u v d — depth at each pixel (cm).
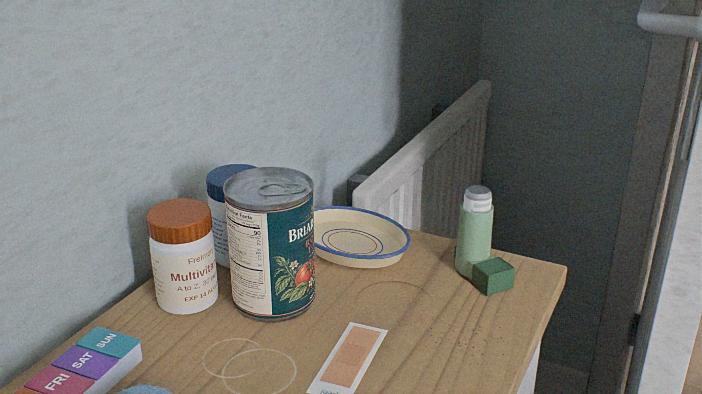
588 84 136.2
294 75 81.0
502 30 139.4
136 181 61.2
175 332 55.8
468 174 127.6
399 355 53.5
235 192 55.0
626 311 149.3
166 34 60.9
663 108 130.6
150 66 59.9
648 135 133.6
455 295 60.3
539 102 141.7
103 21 54.4
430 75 120.5
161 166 63.7
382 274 63.1
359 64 95.4
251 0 70.8
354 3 90.6
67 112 53.1
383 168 95.0
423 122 122.1
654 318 63.9
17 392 46.8
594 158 141.2
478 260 61.7
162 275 56.3
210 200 62.2
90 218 57.3
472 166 129.9
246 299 56.4
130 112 58.9
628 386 117.8
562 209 148.3
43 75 50.5
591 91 136.5
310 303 58.2
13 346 52.9
